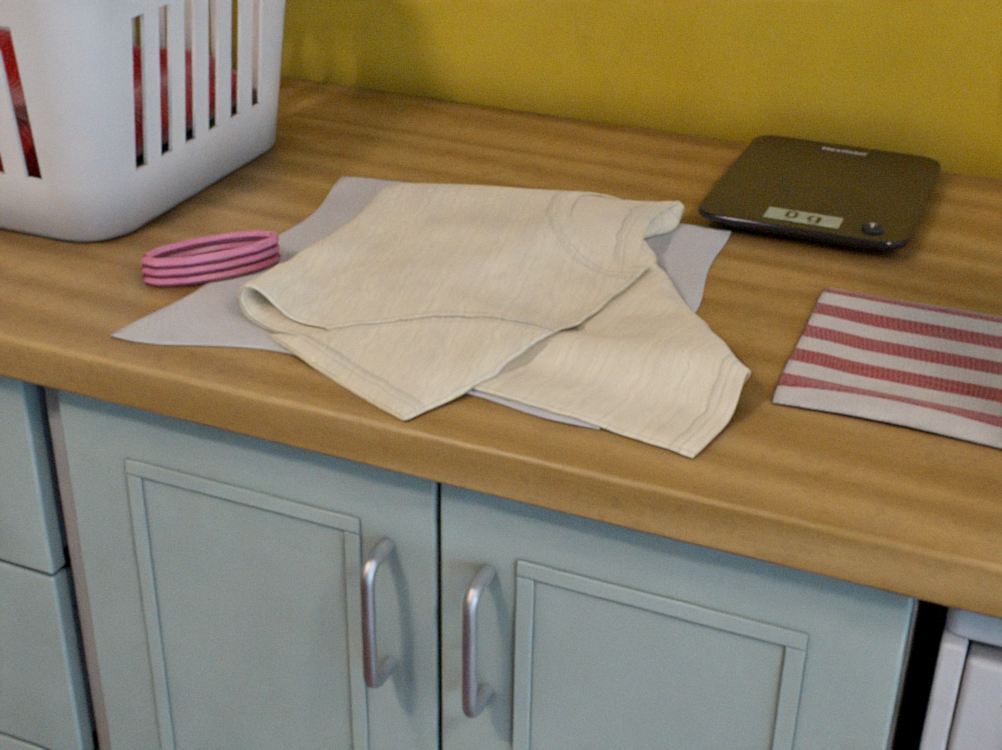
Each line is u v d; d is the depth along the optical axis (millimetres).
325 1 1466
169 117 1136
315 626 1002
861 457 847
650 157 1312
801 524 787
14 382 1015
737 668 873
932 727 834
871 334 987
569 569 891
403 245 1064
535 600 913
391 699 1004
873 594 812
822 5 1272
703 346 906
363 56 1476
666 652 889
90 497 1036
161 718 1111
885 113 1292
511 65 1416
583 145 1339
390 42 1457
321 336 958
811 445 858
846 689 848
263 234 1077
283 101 1444
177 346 960
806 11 1280
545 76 1406
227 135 1225
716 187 1195
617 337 938
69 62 1023
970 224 1178
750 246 1129
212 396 917
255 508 975
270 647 1030
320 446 899
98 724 1182
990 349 970
